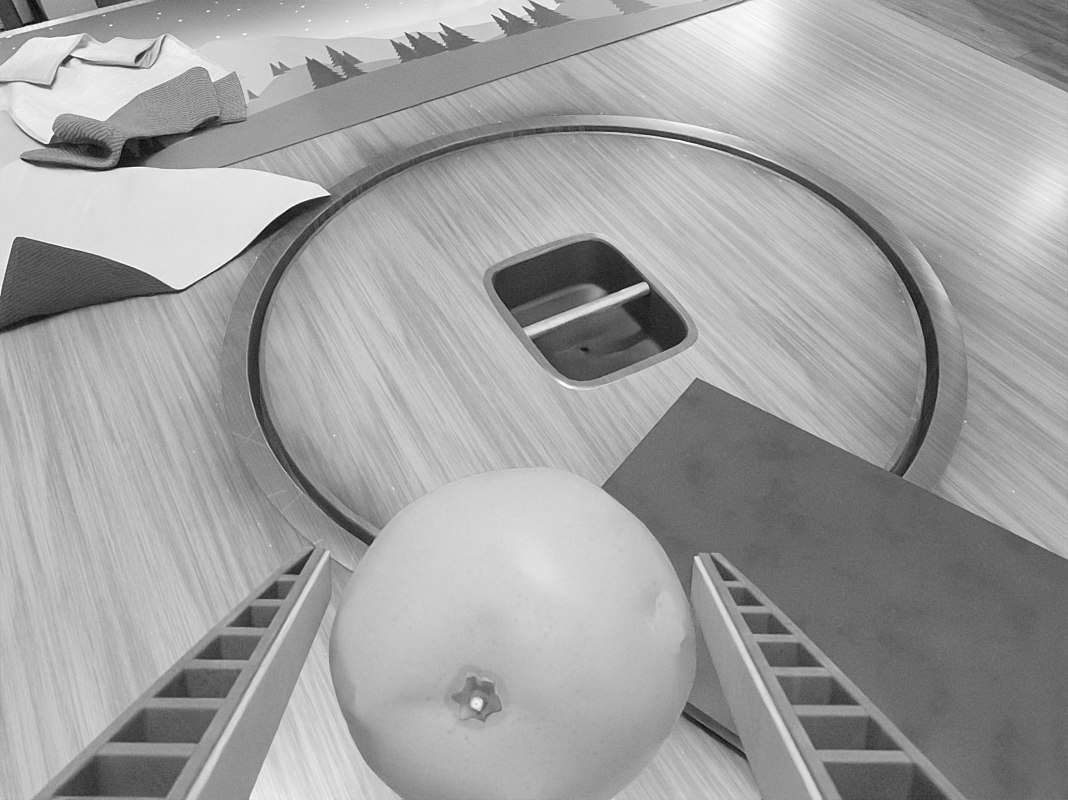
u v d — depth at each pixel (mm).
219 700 114
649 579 151
